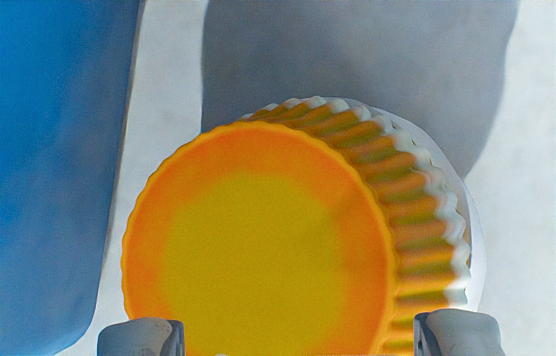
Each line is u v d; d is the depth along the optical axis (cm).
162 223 26.8
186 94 31.6
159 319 22.8
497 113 30.7
